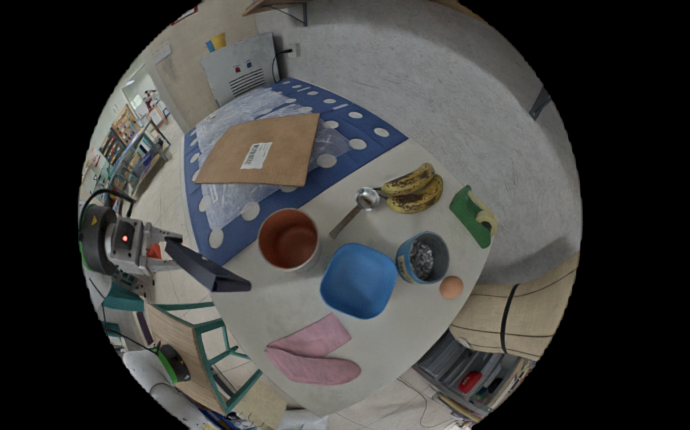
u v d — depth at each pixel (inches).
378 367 6.99
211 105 25.52
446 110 9.09
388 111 14.70
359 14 5.34
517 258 8.02
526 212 5.97
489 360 10.31
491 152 7.55
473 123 7.59
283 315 8.51
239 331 7.80
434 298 8.74
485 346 5.50
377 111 15.95
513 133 4.43
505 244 9.56
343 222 10.28
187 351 7.75
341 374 6.75
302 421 14.69
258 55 15.24
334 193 11.70
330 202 11.42
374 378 6.60
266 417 11.65
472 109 6.78
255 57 15.30
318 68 16.63
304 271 9.13
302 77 20.76
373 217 11.02
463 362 20.19
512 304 4.46
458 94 6.92
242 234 10.34
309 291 9.16
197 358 7.71
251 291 8.99
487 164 8.57
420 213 11.18
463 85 5.86
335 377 6.64
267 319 8.34
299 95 17.89
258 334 7.86
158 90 9.36
